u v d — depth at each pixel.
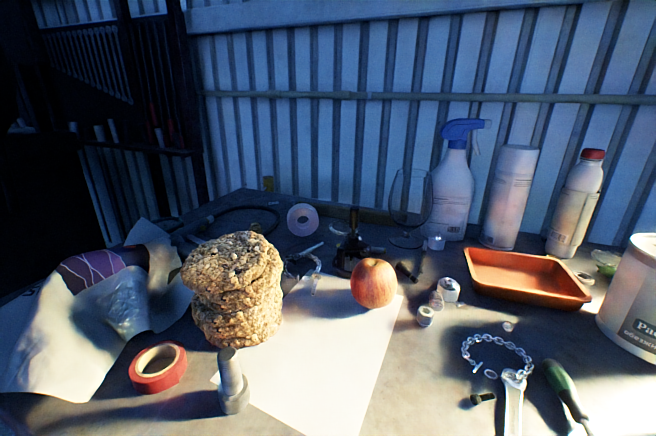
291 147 1.288
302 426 0.275
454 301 0.426
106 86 1.444
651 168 0.852
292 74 1.185
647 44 0.773
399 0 0.901
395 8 0.912
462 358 0.347
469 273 0.492
